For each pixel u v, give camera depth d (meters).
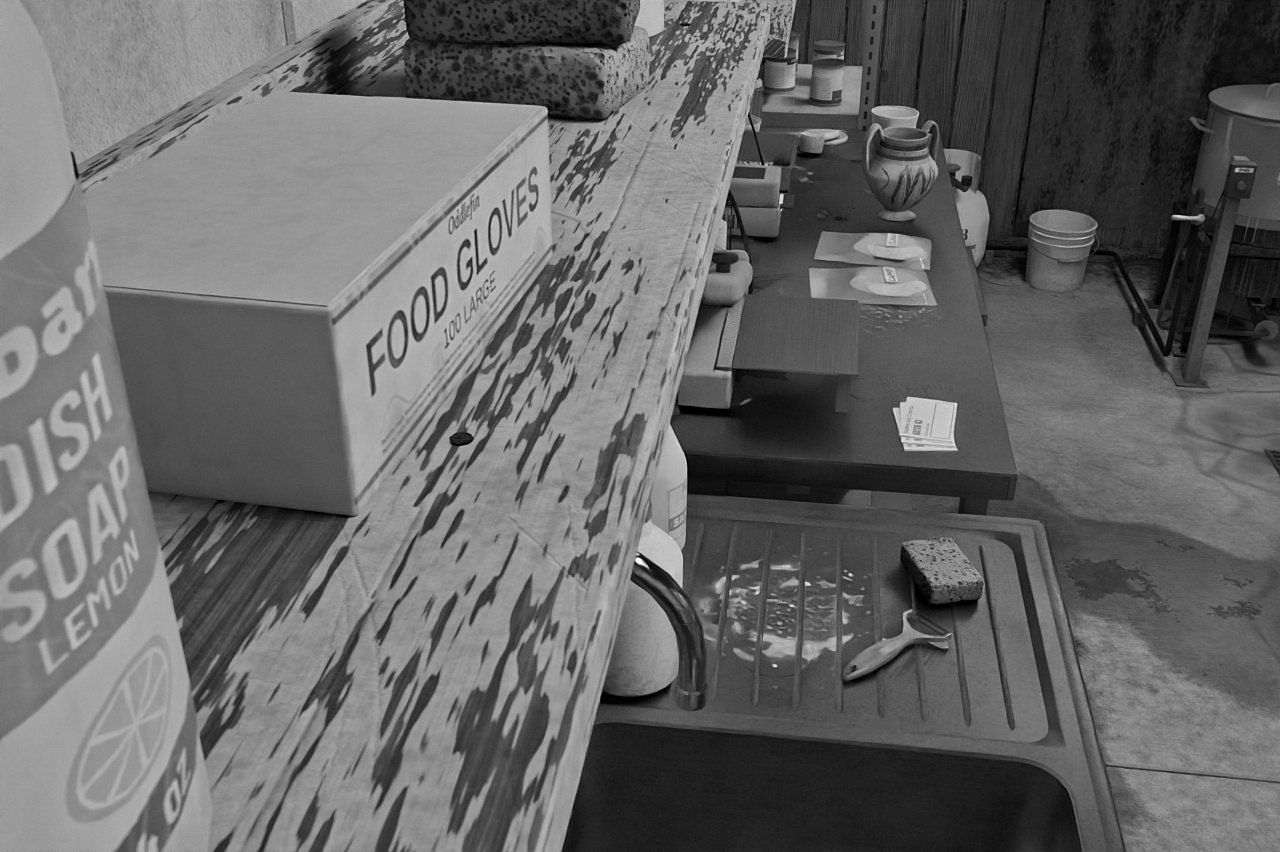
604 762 1.352
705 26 0.966
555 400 0.430
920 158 2.592
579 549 0.352
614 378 0.444
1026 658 1.427
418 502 0.373
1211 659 2.816
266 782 0.274
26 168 0.171
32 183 0.173
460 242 0.427
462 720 0.291
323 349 0.340
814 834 1.360
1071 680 1.383
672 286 0.517
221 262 0.363
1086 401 3.892
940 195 2.816
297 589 0.335
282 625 0.322
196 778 0.241
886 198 2.633
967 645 1.447
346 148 0.461
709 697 1.368
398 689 0.301
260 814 0.266
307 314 0.336
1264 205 3.925
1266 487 3.454
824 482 1.815
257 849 0.258
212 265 0.361
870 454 1.813
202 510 0.369
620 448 0.401
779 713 1.347
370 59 0.839
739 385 2.002
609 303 0.502
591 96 0.721
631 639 1.321
